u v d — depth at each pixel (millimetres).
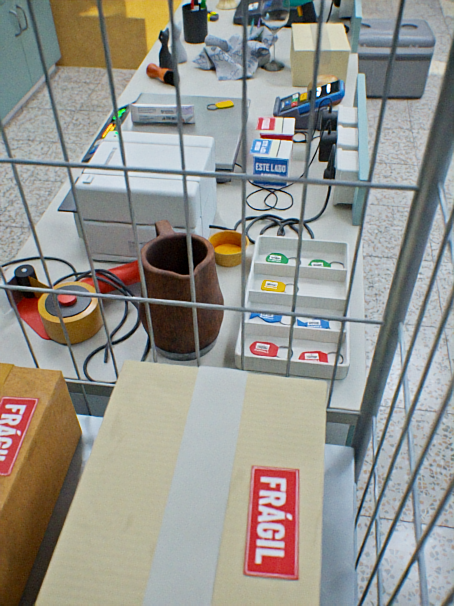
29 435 567
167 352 879
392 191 2845
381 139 3221
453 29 4441
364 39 3343
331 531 616
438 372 2024
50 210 1192
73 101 3618
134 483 473
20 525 554
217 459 488
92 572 423
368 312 2242
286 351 901
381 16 4673
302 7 1758
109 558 430
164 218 973
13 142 3250
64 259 1077
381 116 413
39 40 412
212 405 528
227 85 1621
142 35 3795
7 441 561
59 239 1121
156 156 1021
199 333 842
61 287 937
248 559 427
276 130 1280
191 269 544
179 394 538
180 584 415
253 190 1236
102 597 410
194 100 1422
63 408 639
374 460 576
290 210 1181
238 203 1202
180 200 943
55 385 612
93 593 412
